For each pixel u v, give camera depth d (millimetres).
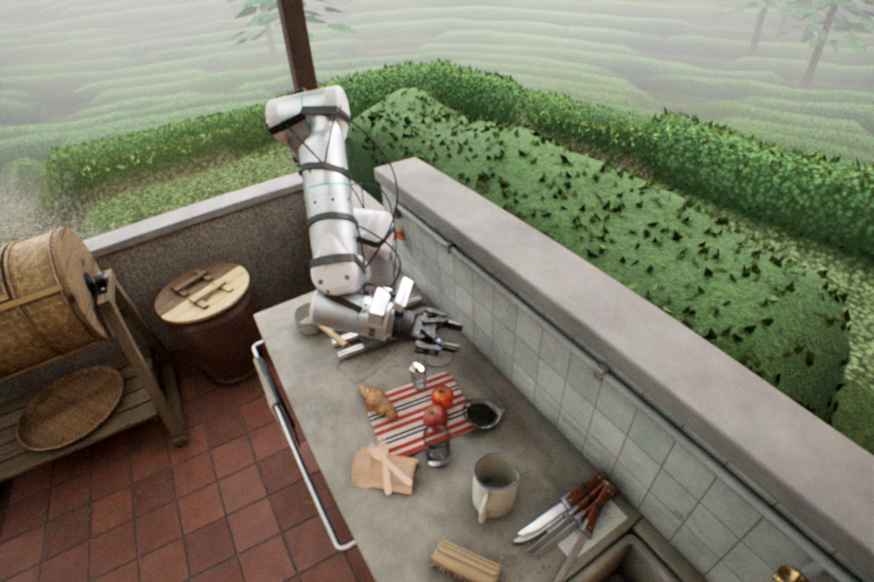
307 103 958
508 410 1254
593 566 899
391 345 1486
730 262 1426
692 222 1691
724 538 766
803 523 605
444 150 2355
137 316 2164
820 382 1280
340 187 957
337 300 1032
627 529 959
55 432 1906
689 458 788
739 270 1387
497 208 1340
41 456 1805
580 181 1891
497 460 1019
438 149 2382
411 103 3006
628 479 984
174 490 1909
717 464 716
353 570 1632
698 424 730
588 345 934
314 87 2319
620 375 889
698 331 1245
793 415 699
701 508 799
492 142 2256
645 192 1841
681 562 883
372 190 2984
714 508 768
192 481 1947
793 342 1240
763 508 645
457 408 1263
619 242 1631
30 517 1793
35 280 1529
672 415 794
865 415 1556
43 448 1798
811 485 597
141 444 2111
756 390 750
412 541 972
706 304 1303
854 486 588
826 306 1327
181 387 2418
